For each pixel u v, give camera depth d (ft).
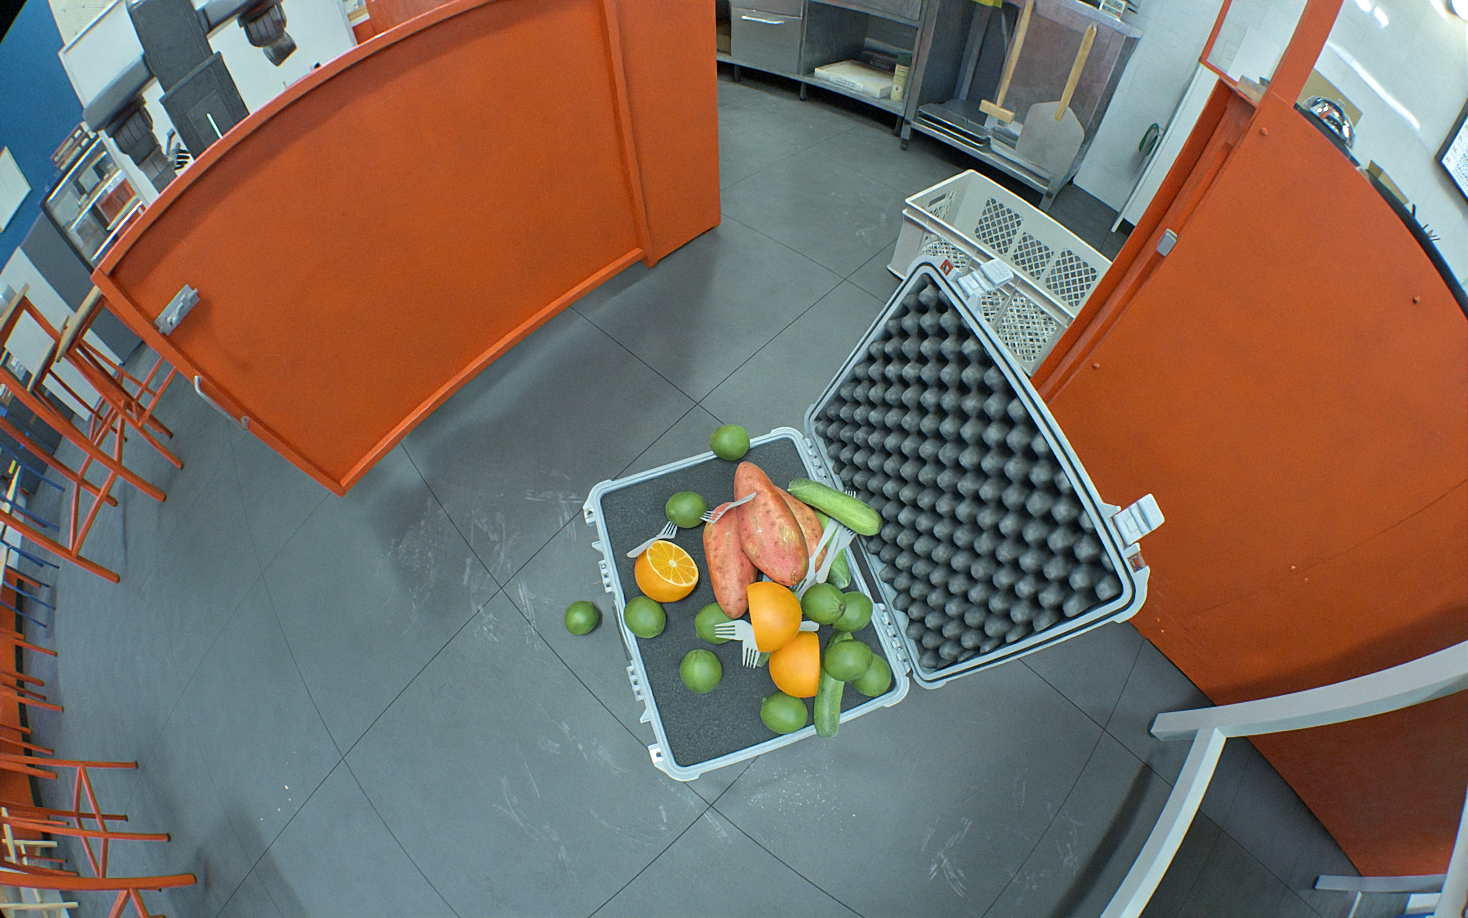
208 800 1.829
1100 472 2.335
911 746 2.602
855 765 2.559
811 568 2.335
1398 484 0.771
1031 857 2.198
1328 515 1.189
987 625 1.858
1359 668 1.168
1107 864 2.084
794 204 4.877
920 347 2.030
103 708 1.743
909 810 2.418
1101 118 4.544
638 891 2.171
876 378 2.341
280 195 1.451
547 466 3.407
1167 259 1.338
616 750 2.577
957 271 1.796
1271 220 0.871
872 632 2.447
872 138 5.802
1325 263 0.761
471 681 2.704
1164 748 2.430
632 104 2.863
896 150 5.661
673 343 3.922
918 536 2.285
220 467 3.344
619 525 2.690
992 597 1.854
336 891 1.816
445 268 2.673
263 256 1.569
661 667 2.354
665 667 2.355
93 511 2.032
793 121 5.967
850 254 4.493
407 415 3.159
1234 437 1.514
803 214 4.790
